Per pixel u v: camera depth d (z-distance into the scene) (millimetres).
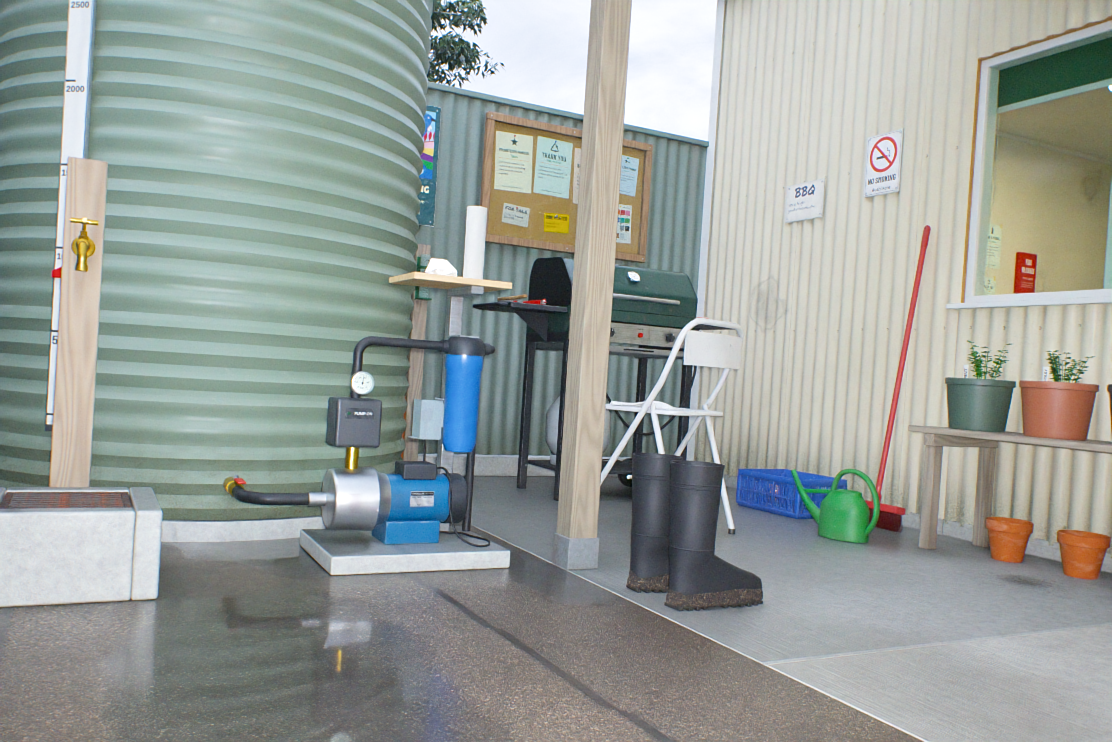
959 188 3756
